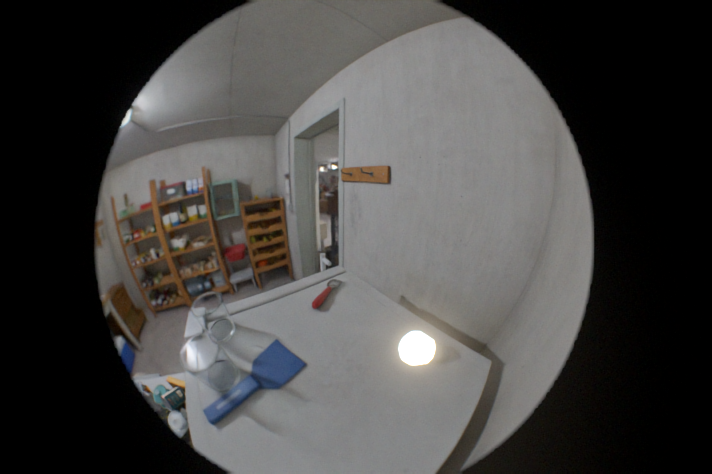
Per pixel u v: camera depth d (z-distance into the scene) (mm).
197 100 554
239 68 450
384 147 644
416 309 697
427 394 166
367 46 430
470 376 170
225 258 2094
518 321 232
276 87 784
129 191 731
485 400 153
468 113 315
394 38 341
